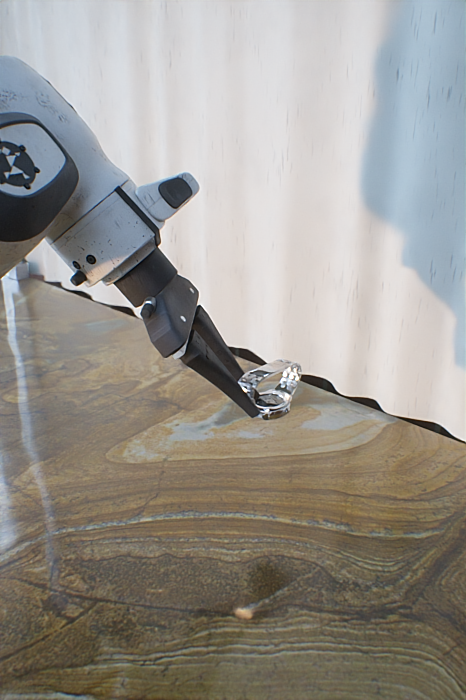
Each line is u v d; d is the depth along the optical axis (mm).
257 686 427
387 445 732
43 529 586
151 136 1027
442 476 670
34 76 442
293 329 902
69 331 1102
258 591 511
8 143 382
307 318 889
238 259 967
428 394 774
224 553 555
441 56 633
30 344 1042
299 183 819
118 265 464
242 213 935
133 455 711
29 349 1020
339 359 853
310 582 521
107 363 965
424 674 435
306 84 769
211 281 1004
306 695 420
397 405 796
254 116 863
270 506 620
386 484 656
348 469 683
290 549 560
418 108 669
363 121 719
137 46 975
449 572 531
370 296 795
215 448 725
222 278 993
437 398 772
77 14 1060
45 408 821
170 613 489
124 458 705
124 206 461
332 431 763
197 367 496
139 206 471
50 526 590
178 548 561
